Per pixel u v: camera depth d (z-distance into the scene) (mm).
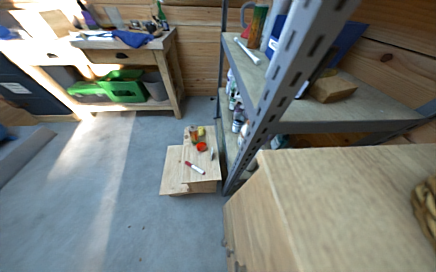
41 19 741
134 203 915
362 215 129
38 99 1173
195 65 1535
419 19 259
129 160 1148
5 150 1003
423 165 172
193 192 897
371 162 173
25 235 768
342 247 112
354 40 347
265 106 198
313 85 276
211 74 1643
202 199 948
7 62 925
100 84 1159
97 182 1006
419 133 265
